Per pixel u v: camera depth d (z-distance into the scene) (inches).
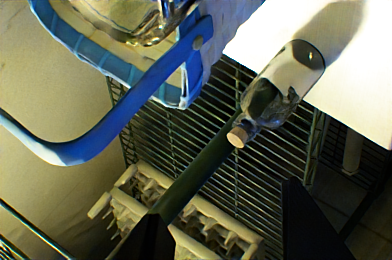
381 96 23.48
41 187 56.99
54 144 16.96
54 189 58.81
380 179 74.22
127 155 66.50
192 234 61.52
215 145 30.90
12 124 17.72
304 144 82.45
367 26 21.61
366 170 80.34
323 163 77.72
